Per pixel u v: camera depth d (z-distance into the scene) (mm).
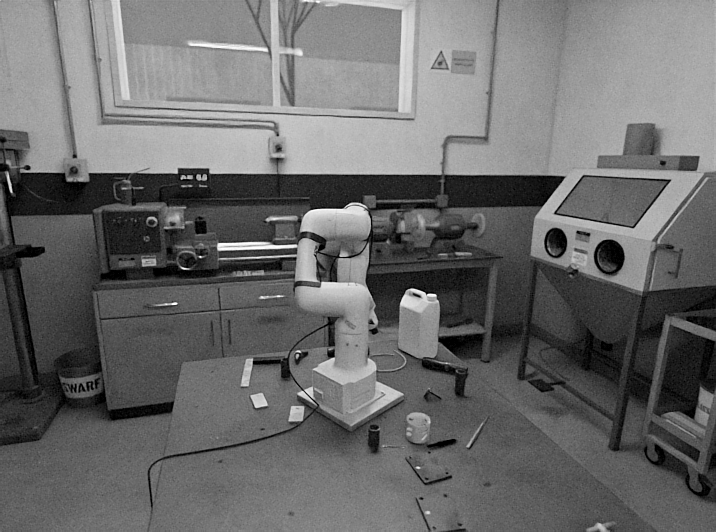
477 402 1080
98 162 2565
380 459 871
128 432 2332
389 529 707
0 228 2278
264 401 1059
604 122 2909
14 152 2354
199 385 1139
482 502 765
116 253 2340
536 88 3249
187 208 2704
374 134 2987
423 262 2839
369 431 901
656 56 2539
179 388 1123
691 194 1973
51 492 1911
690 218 1987
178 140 2657
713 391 2018
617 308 2258
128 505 1847
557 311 3424
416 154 3106
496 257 2988
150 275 2451
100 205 2620
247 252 2592
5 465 2072
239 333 2500
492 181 3328
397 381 1176
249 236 2850
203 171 2606
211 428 961
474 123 3175
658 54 2527
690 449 2267
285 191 2909
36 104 2416
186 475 819
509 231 3476
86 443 2238
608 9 2833
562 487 804
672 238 1985
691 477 1958
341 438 934
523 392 2798
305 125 2845
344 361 1019
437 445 908
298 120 2826
